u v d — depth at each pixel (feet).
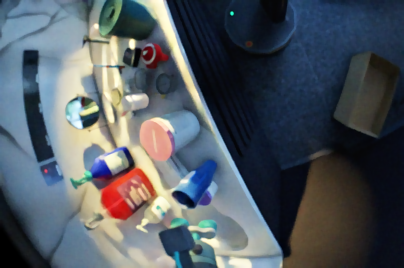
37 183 0.620
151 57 1.386
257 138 3.183
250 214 1.503
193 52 1.943
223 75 2.776
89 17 2.038
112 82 1.878
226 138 1.812
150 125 1.082
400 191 1.394
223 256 1.787
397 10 2.651
